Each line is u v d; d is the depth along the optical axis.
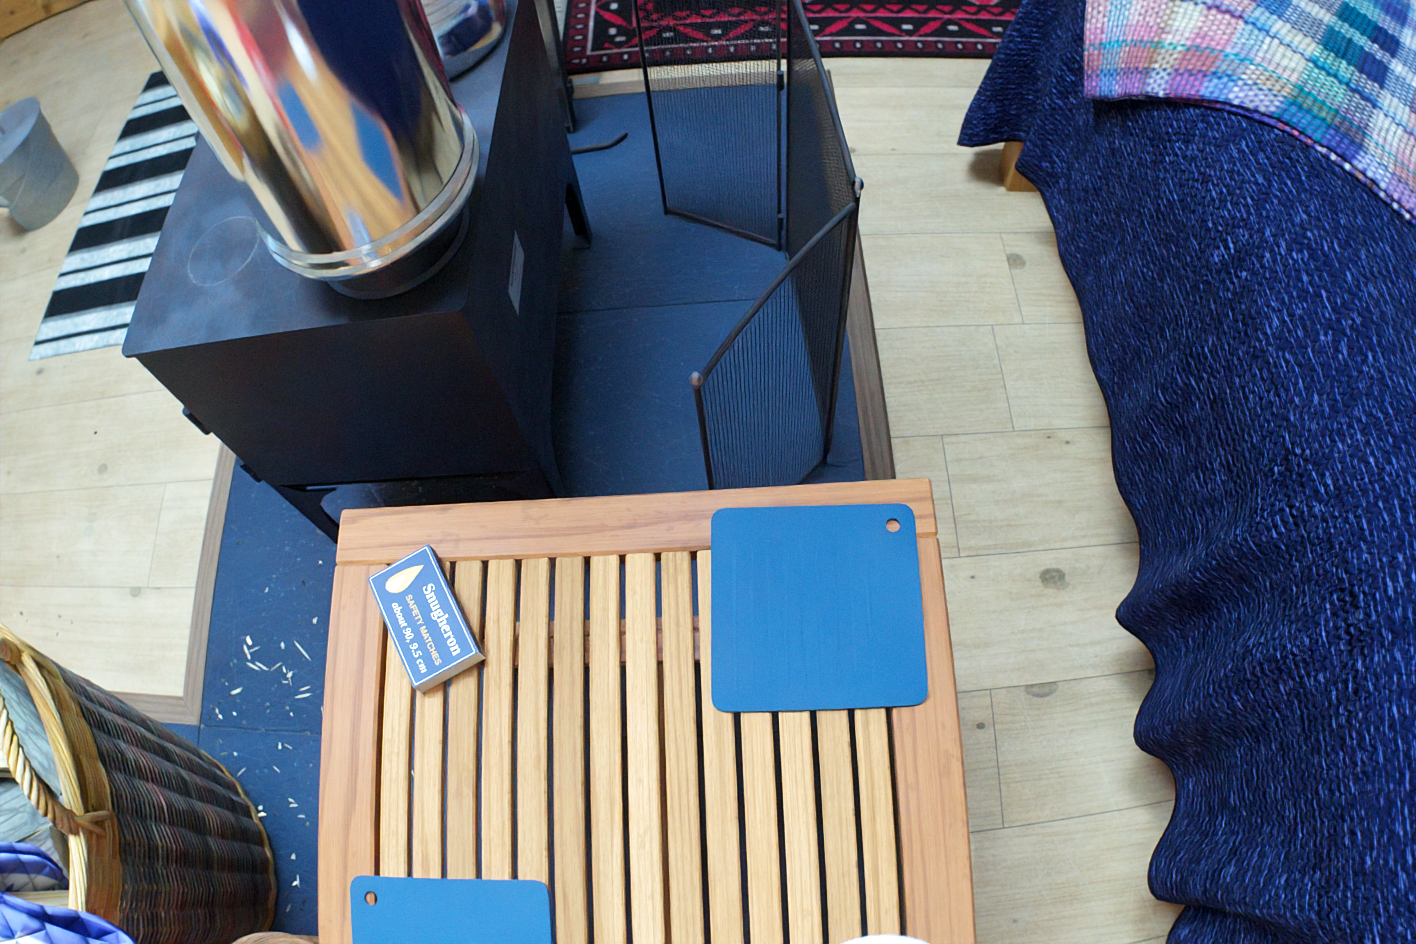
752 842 0.679
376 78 0.544
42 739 0.717
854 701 0.718
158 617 1.253
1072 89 1.109
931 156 1.551
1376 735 0.568
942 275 1.437
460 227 0.770
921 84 1.636
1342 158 0.716
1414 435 0.606
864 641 0.738
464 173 0.686
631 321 1.415
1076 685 1.149
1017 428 1.315
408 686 0.745
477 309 0.805
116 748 0.793
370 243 0.654
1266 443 0.737
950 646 0.738
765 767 0.705
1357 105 0.752
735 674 0.732
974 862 1.061
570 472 1.311
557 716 0.730
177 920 0.776
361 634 0.765
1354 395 0.649
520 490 1.102
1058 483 1.275
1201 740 0.838
